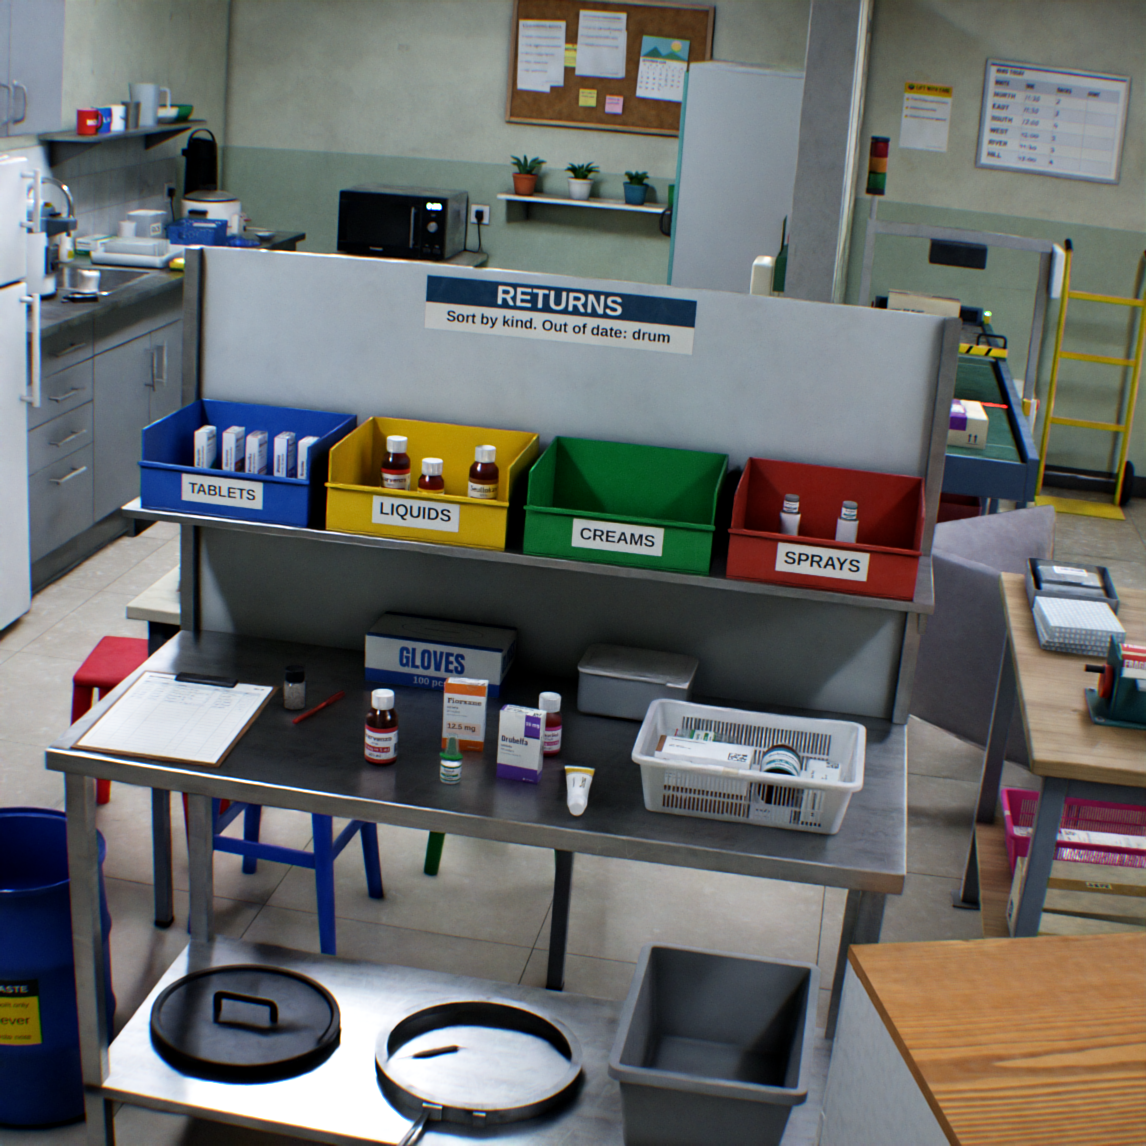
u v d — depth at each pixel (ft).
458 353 8.996
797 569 8.203
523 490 8.744
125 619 17.760
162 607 11.172
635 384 8.891
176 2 23.722
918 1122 6.483
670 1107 8.469
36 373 16.449
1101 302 24.994
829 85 14.726
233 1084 8.891
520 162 25.386
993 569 13.461
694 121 18.626
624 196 25.722
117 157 22.642
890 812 8.122
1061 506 24.792
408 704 8.951
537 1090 9.082
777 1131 8.421
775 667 9.238
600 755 8.522
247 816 12.657
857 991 7.268
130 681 8.948
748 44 24.708
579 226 25.978
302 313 9.068
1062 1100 6.336
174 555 19.843
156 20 23.158
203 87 25.255
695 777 7.900
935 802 14.959
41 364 17.276
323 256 8.952
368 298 8.983
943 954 7.358
